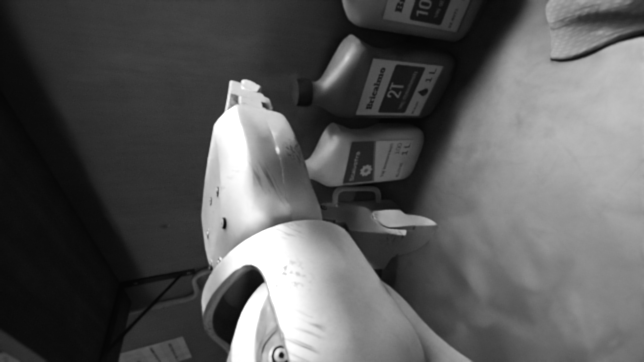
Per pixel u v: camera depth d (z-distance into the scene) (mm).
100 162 430
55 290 399
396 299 79
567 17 228
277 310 60
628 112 222
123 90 376
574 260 265
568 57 252
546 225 286
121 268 597
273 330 58
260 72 424
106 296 553
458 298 408
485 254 358
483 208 355
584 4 210
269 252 73
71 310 433
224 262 78
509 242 326
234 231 91
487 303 361
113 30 331
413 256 501
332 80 337
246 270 74
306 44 421
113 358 561
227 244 93
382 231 128
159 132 431
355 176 433
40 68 331
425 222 156
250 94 163
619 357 239
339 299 62
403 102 385
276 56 417
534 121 289
